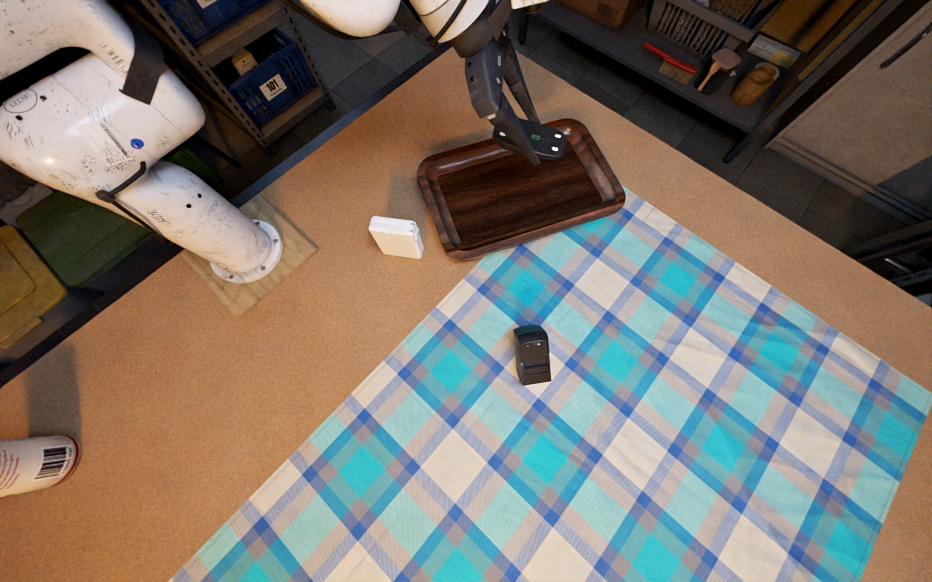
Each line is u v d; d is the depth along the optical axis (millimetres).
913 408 522
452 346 548
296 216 628
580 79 1820
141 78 317
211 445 497
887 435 508
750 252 610
